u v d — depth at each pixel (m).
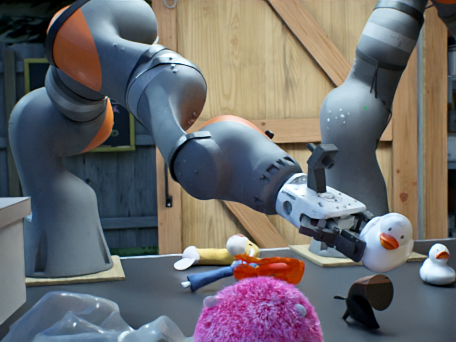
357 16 2.611
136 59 1.206
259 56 2.651
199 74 1.217
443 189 2.695
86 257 1.640
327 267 1.720
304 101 2.648
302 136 2.620
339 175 1.791
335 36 2.622
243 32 2.649
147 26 1.330
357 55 1.807
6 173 5.995
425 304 1.342
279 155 1.071
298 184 1.041
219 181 1.072
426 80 2.655
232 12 2.647
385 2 1.766
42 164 1.621
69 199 1.638
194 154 1.076
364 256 0.942
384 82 1.816
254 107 2.665
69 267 1.615
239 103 2.669
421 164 2.672
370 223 0.967
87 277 1.608
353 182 1.782
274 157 1.065
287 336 0.814
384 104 1.823
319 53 2.596
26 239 1.650
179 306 1.368
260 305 0.833
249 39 2.649
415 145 2.589
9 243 1.327
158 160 2.671
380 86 1.829
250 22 2.644
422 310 1.299
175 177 1.130
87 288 1.544
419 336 1.139
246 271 1.384
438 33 2.652
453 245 1.997
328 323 1.226
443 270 1.485
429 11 2.640
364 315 1.194
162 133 1.128
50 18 12.114
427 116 2.665
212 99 2.676
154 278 1.635
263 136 1.114
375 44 1.755
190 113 1.192
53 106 1.618
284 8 2.595
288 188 1.023
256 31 2.645
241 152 1.079
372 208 1.790
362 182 1.781
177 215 2.680
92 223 1.678
